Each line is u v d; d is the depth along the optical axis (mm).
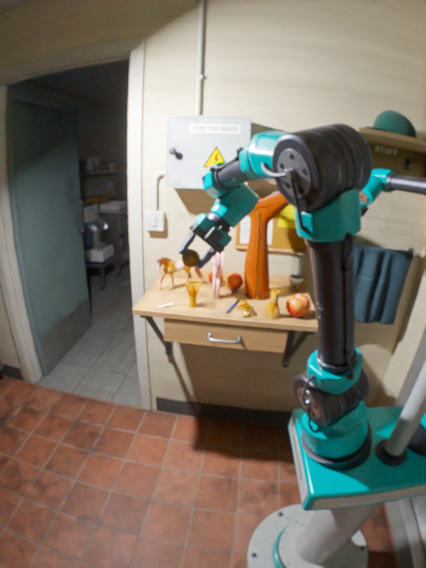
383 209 1226
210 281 1363
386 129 940
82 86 3075
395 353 1439
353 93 1066
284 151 371
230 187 662
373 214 1242
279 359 1584
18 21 1089
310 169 343
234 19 1020
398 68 976
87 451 1494
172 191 1350
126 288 3722
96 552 960
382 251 1207
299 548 885
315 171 337
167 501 1255
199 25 1033
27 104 1515
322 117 1131
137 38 1090
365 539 991
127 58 1181
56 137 1905
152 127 1254
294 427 756
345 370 516
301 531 981
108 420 1739
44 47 1149
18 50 1161
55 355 2183
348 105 1091
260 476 1404
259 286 1229
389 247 1281
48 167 1880
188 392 1759
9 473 1258
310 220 394
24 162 1617
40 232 1898
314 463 623
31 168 1697
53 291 2127
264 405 1715
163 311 1125
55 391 1930
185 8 1023
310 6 940
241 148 511
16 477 1248
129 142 1278
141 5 1034
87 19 1079
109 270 4330
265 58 1073
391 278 1245
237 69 1110
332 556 806
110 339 2618
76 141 2186
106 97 3740
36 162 1737
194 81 1154
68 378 2076
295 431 741
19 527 986
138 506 1215
